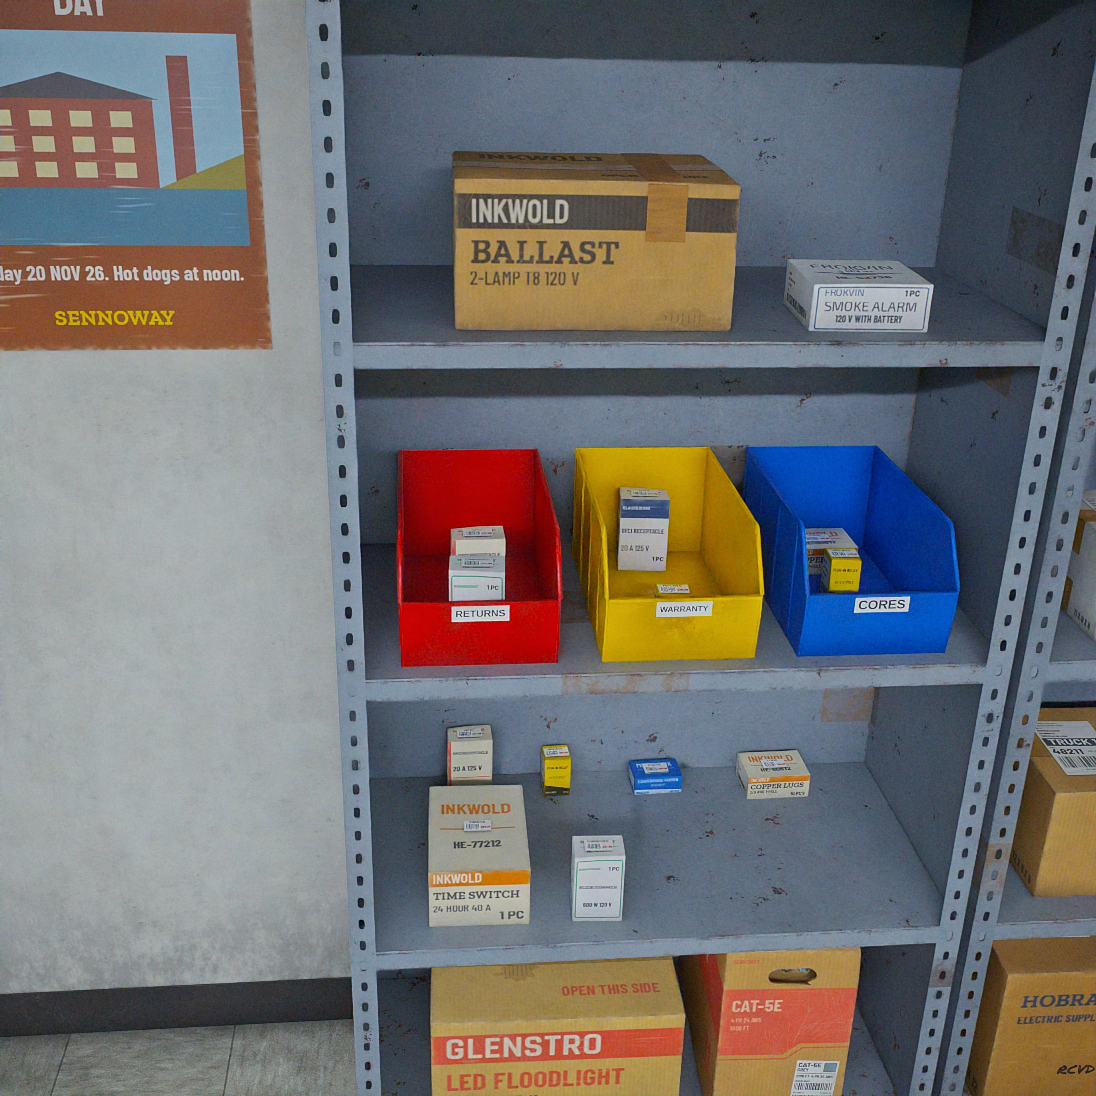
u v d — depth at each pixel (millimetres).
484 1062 2043
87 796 2249
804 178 1934
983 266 1835
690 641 1747
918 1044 2046
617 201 1524
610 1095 2091
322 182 1434
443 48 1813
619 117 1873
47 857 2291
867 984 2373
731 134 1898
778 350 1566
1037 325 1668
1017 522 1688
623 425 2063
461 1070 2046
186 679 2177
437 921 1923
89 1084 2337
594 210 1526
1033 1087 2183
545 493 1835
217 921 2382
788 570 1813
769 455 2039
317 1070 2379
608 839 1936
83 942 2372
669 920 1952
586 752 2302
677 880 2039
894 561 1976
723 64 1858
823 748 2348
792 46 1857
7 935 2350
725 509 1912
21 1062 2381
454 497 2017
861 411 2092
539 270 1550
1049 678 1794
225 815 2292
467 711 2245
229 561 2099
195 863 2326
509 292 1558
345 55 1805
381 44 1804
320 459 2045
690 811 2210
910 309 1607
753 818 2196
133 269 1899
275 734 2236
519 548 2062
